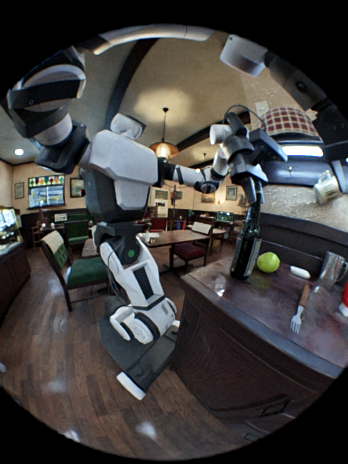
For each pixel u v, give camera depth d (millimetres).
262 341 109
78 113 868
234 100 714
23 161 1389
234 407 124
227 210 3877
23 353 271
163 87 691
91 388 318
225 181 3709
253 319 146
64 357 447
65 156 189
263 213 418
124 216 369
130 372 393
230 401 148
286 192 324
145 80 572
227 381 180
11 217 1432
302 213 284
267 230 422
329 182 132
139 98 858
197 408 268
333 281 135
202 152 2404
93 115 1017
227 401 158
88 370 431
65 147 179
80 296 1111
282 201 348
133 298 414
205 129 1468
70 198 2644
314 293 159
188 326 311
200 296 223
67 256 1057
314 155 153
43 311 748
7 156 810
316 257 232
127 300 1185
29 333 462
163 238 1464
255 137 136
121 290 1335
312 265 245
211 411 198
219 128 232
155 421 193
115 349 537
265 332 116
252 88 216
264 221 419
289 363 62
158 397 350
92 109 886
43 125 68
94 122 1187
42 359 338
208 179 472
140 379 363
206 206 4679
